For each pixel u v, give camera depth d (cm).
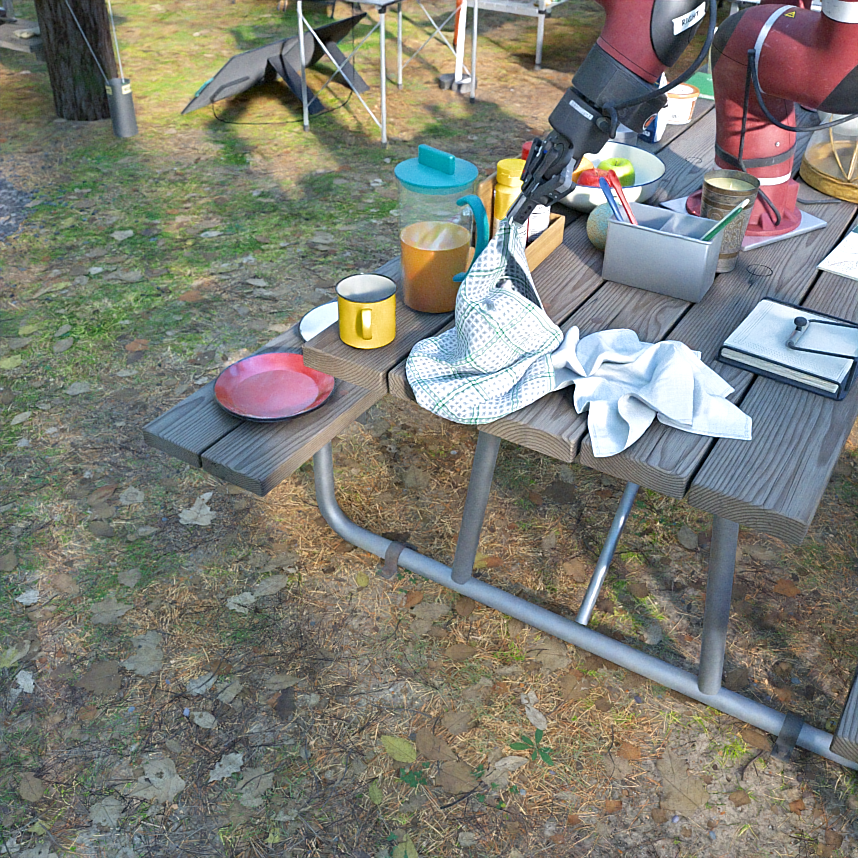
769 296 150.2
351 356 134.3
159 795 160.6
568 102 109.9
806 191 186.0
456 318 125.7
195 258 326.1
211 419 174.8
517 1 516.4
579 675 182.6
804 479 112.9
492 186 149.1
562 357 127.6
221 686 179.6
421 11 629.2
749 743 169.9
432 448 240.5
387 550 204.9
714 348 137.1
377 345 135.6
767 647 188.4
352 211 359.2
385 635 190.4
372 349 135.9
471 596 196.9
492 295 124.9
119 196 370.8
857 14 127.8
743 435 119.8
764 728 170.9
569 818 158.0
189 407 177.9
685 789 162.5
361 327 133.5
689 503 114.3
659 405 122.7
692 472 114.8
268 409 176.0
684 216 150.0
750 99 155.5
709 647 168.1
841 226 172.7
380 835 155.4
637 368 127.3
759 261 160.3
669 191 184.7
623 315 144.6
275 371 186.6
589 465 120.1
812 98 141.7
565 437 119.4
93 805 158.8
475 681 181.4
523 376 127.3
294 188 377.1
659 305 147.3
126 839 154.0
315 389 181.5
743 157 162.6
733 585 202.2
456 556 193.5
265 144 418.3
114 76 445.1
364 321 129.6
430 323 142.0
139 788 161.6
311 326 199.2
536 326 123.8
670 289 148.8
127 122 423.0
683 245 143.9
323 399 175.7
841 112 141.6
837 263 159.0
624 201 151.2
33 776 163.2
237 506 221.7
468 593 197.0
